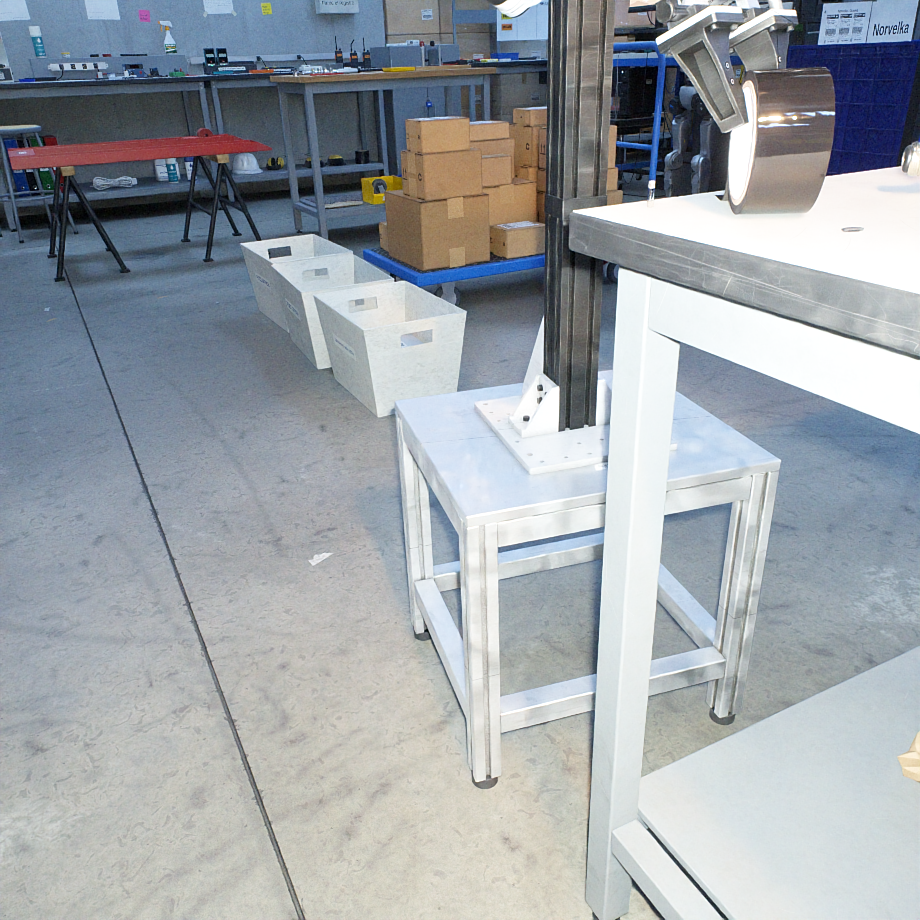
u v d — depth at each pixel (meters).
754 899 0.831
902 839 0.888
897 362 0.467
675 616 1.389
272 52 6.524
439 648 1.320
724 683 1.267
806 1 4.641
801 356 0.526
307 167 6.627
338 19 6.652
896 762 0.982
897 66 3.681
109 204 6.413
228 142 4.495
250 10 6.340
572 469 1.100
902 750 0.998
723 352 0.588
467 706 1.171
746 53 0.642
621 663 0.815
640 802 0.942
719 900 0.832
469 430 1.226
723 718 1.305
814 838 0.892
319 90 4.454
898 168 0.803
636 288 0.655
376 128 7.026
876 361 0.479
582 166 1.028
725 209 0.641
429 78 4.701
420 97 6.690
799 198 0.579
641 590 0.784
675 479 1.066
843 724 1.039
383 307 2.803
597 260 1.088
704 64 0.593
